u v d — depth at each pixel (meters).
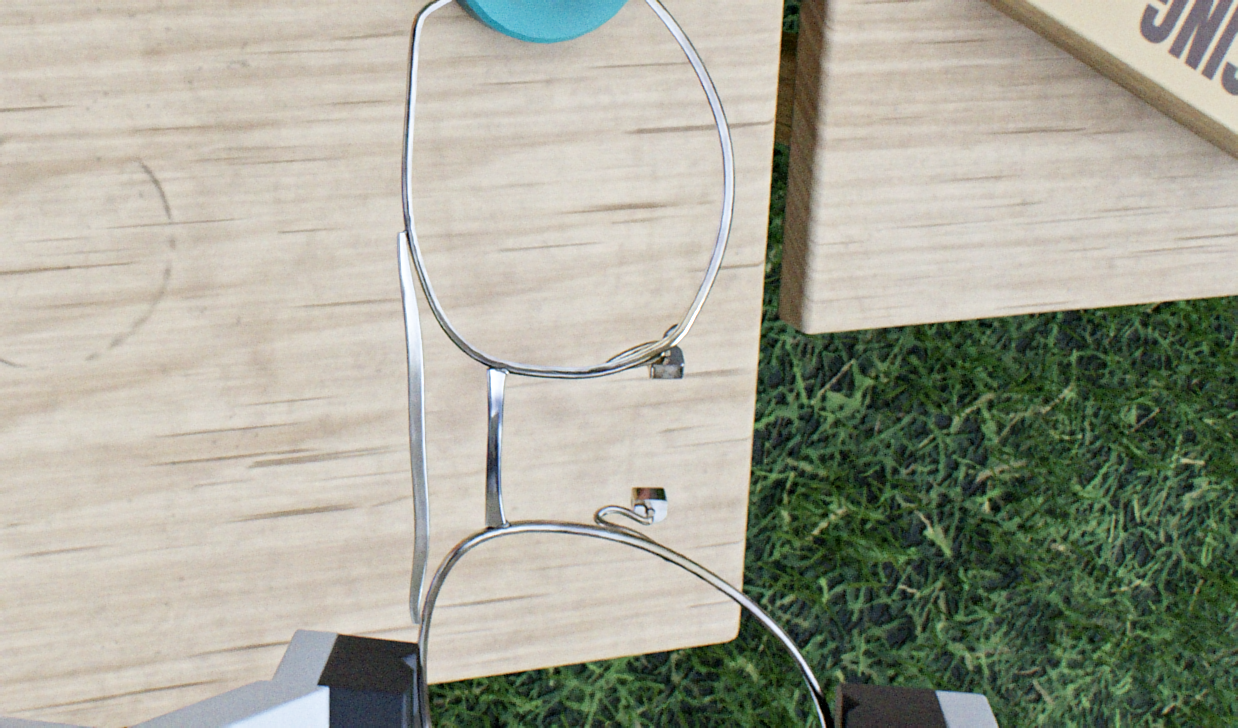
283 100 0.447
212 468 0.461
